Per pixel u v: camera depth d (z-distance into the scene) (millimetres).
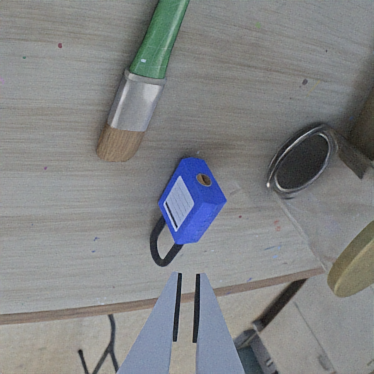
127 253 323
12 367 2279
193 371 3150
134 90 214
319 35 229
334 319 2036
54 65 207
